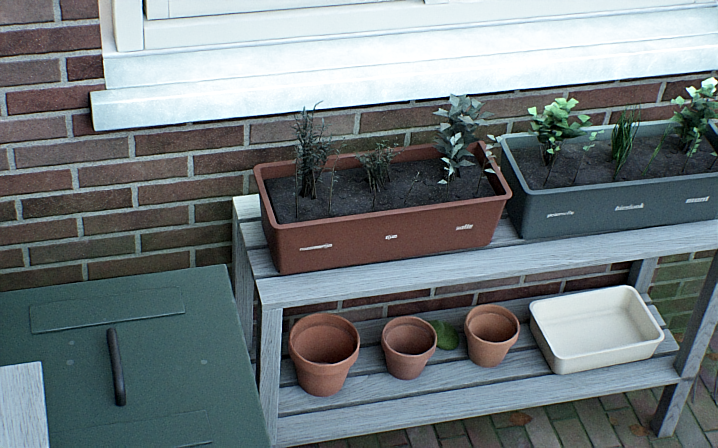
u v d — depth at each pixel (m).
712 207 2.431
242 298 2.560
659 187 2.346
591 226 2.390
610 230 2.415
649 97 2.538
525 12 2.420
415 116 2.411
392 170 2.326
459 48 2.352
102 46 2.257
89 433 1.749
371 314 2.779
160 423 1.771
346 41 2.342
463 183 2.312
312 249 2.225
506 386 2.654
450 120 2.259
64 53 2.110
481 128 2.477
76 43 2.103
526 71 2.351
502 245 2.379
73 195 2.327
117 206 2.373
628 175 2.365
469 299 2.831
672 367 2.729
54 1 2.038
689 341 2.647
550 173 2.353
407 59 2.312
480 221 2.295
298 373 2.573
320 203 2.241
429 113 2.415
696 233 2.433
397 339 2.671
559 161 2.382
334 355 2.641
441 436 2.816
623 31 2.438
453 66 2.312
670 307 3.048
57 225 2.367
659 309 3.042
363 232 2.228
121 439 1.745
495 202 2.265
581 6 2.446
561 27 2.433
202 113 2.223
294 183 2.277
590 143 2.257
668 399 2.774
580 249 2.374
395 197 2.268
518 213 2.357
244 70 2.248
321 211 2.225
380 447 2.783
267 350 2.292
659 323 2.828
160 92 2.187
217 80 2.226
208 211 2.441
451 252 2.355
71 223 2.372
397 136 2.434
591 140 2.253
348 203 2.246
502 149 2.392
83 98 2.183
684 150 2.437
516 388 2.651
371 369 2.663
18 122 2.183
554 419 2.881
